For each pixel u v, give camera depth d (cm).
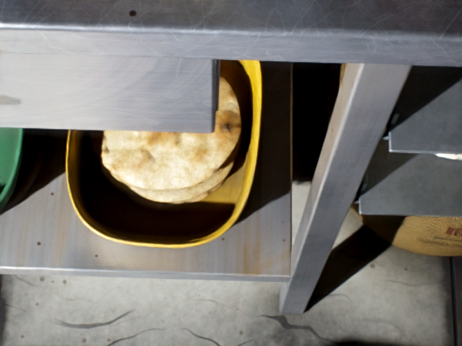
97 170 113.8
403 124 70.4
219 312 128.8
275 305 129.2
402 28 51.3
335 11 51.6
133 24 51.3
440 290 130.1
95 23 51.3
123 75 58.2
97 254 110.7
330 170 76.2
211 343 127.3
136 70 57.5
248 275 110.2
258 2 51.8
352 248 132.0
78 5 51.6
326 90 140.1
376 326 128.4
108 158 111.1
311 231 92.1
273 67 119.2
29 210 112.5
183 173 109.4
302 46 52.3
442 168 85.2
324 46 52.2
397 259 131.6
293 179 135.4
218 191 113.1
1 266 110.1
